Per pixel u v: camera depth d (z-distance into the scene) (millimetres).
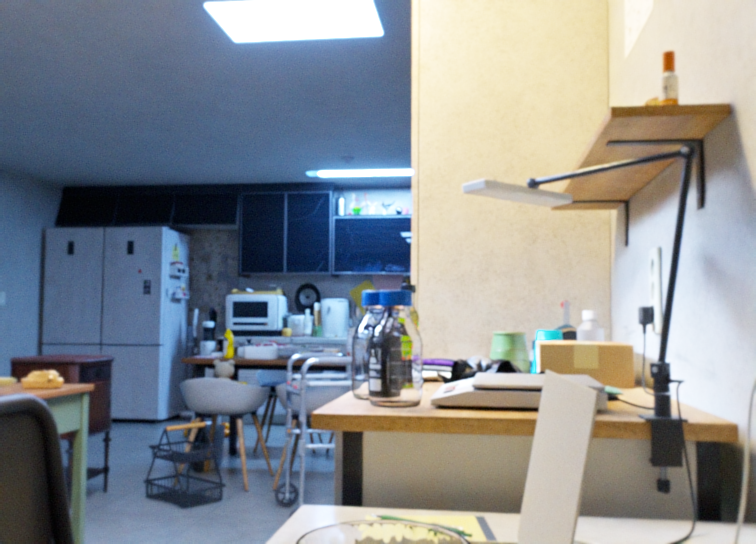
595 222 2039
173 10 3283
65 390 2464
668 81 1104
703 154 1193
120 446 5753
